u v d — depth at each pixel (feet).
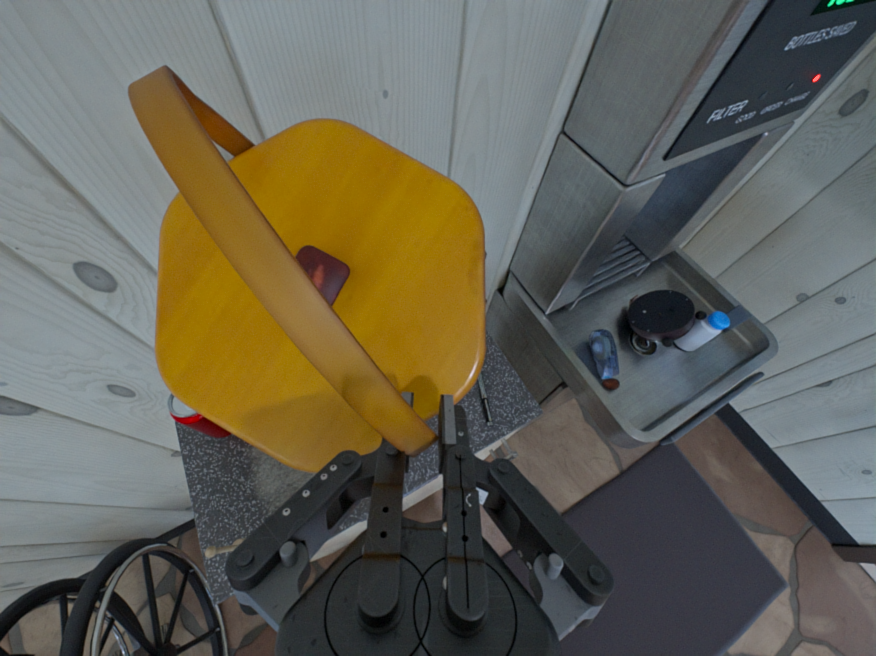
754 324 2.656
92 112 0.885
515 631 0.338
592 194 1.785
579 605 0.379
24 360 1.343
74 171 0.962
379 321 0.742
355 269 0.747
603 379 2.539
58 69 0.796
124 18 0.786
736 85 1.335
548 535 0.420
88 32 0.775
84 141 0.922
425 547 0.401
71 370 1.493
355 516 1.789
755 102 1.525
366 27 1.038
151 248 1.247
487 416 2.038
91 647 2.252
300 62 1.027
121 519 2.988
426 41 1.152
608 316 2.809
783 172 3.423
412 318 0.743
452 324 0.743
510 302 2.845
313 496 0.442
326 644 0.320
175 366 0.732
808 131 3.149
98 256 1.177
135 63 0.854
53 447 1.824
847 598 4.104
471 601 0.334
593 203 1.803
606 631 3.851
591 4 1.332
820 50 1.439
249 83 1.007
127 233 1.165
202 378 0.731
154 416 2.053
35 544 2.597
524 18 1.251
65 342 1.371
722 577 4.146
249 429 0.727
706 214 2.579
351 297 0.744
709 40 1.123
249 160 0.757
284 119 1.130
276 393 0.731
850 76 2.796
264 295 0.346
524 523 0.446
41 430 1.683
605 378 2.516
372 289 0.745
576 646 3.768
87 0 0.738
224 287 0.742
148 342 1.585
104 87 0.860
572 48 1.461
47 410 1.620
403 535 0.412
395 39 1.102
